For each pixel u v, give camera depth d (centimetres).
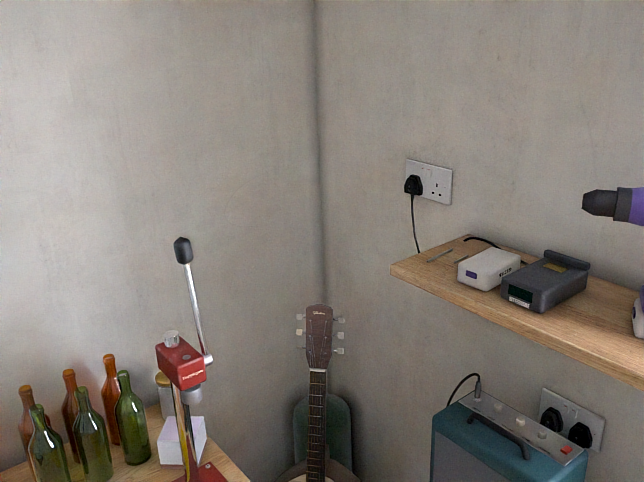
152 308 161.8
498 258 119.8
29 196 134.5
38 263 139.9
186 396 121.7
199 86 152.1
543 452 119.8
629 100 106.4
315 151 181.0
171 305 165.2
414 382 174.9
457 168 141.2
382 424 193.5
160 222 156.1
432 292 120.9
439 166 145.4
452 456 129.2
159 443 142.3
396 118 152.5
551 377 135.7
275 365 195.8
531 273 112.7
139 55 140.7
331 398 198.4
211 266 169.6
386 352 181.7
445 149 142.5
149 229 154.7
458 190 142.7
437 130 142.9
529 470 115.7
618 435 126.1
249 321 183.8
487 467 121.5
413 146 150.4
